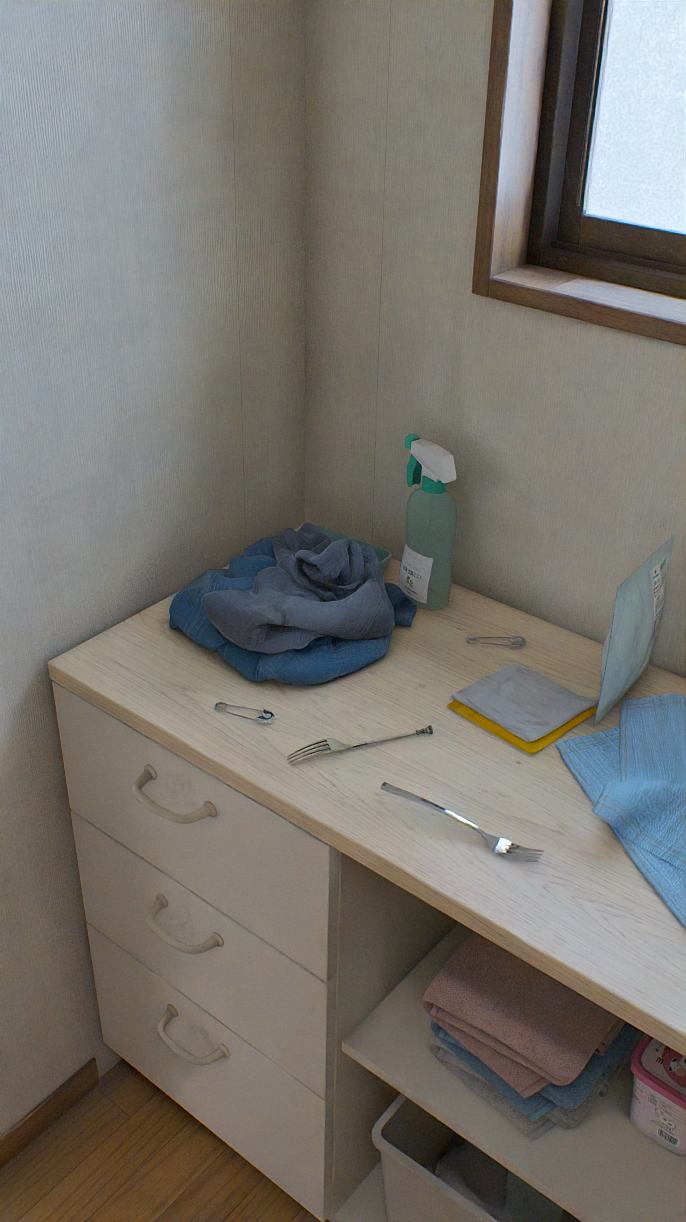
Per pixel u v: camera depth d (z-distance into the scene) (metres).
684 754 1.280
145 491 1.474
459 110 1.320
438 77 1.320
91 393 1.347
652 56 1.267
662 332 1.259
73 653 1.445
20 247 1.203
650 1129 1.291
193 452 1.519
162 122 1.289
